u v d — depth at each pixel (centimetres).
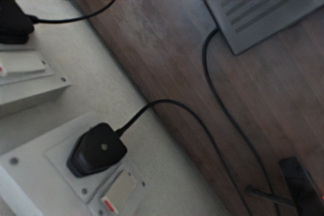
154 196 25.5
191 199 31.8
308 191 18.3
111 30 32.4
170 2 28.0
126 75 35.7
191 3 27.1
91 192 15.5
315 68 25.0
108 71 31.8
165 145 34.0
